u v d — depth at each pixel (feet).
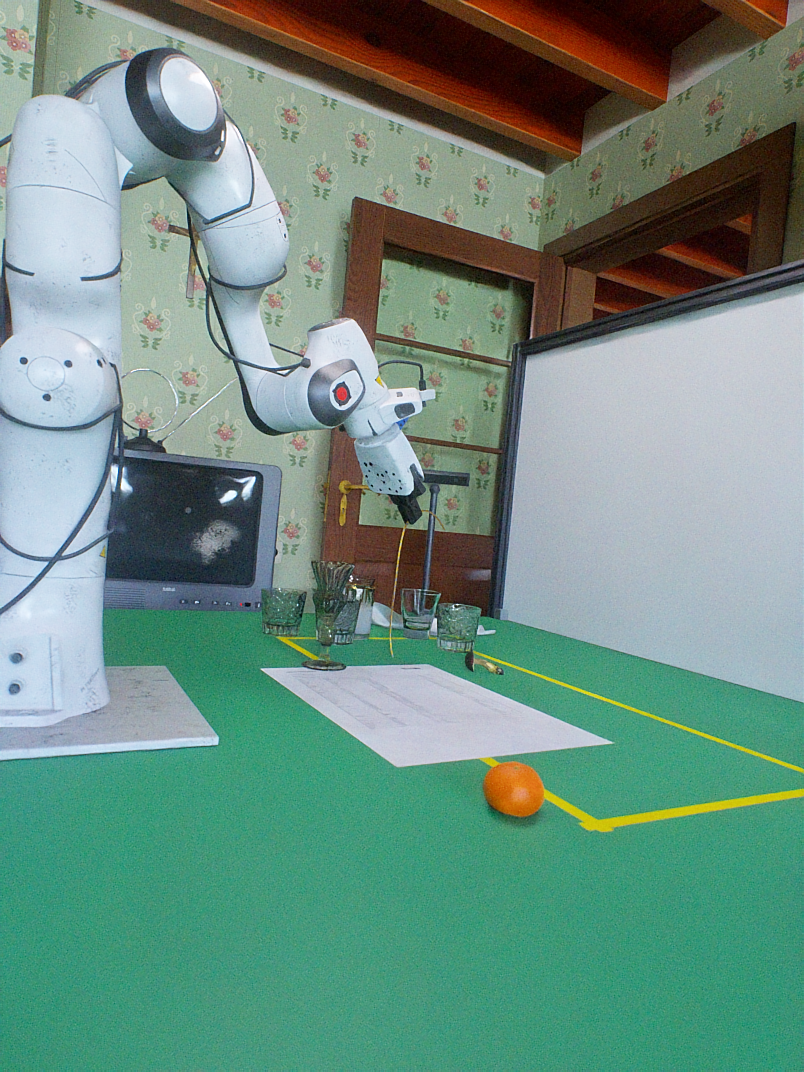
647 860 1.744
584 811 2.019
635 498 4.982
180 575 6.302
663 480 4.772
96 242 2.347
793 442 3.973
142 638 3.908
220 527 6.385
